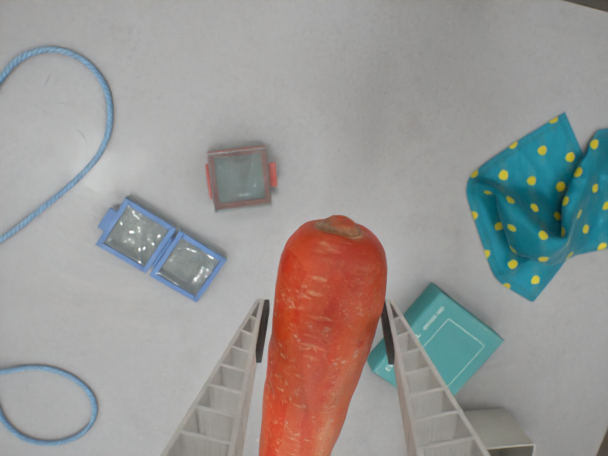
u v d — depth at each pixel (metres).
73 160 0.474
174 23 0.453
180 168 0.488
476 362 0.560
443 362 0.555
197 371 0.549
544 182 0.539
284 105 0.485
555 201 0.541
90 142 0.471
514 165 0.530
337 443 0.598
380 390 0.585
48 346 0.520
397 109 0.500
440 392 0.158
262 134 0.489
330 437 0.203
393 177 0.518
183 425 0.147
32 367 0.519
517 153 0.527
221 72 0.469
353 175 0.512
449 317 0.540
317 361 0.181
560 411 0.627
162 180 0.489
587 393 0.625
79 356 0.527
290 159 0.499
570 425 0.635
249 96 0.478
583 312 0.592
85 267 0.502
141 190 0.489
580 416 0.633
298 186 0.508
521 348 0.595
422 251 0.544
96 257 0.501
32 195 0.477
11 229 0.479
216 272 0.507
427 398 0.158
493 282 0.566
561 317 0.590
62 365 0.527
